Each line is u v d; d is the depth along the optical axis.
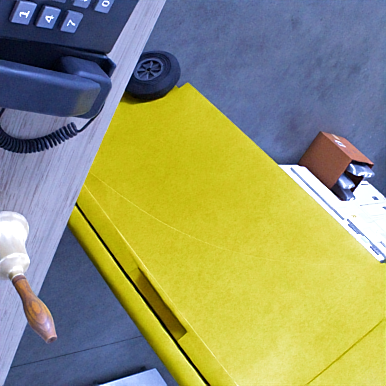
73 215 1.541
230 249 1.424
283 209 1.452
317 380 1.171
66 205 0.674
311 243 1.385
